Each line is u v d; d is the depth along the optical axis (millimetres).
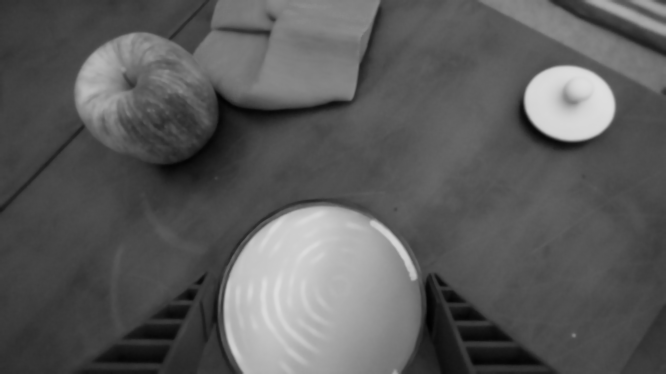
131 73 243
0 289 276
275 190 270
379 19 299
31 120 317
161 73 229
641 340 215
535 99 252
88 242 278
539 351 220
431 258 243
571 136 244
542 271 232
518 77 270
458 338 141
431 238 246
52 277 274
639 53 1045
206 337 168
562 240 235
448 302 170
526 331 224
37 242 283
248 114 290
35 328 264
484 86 271
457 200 251
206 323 166
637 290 222
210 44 308
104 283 267
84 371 128
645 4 1075
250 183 274
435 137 265
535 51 274
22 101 324
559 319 223
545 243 236
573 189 243
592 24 1088
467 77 275
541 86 254
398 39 292
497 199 248
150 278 264
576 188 243
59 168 299
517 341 140
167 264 265
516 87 268
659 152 243
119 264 270
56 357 257
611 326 219
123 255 271
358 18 286
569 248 234
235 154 282
